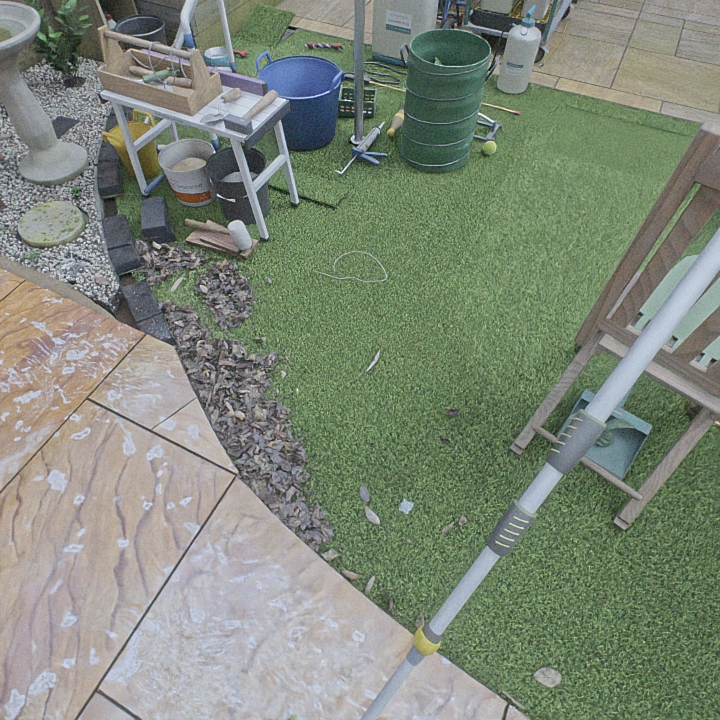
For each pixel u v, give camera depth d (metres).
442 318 1.927
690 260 1.338
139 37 2.752
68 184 2.305
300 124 2.391
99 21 2.812
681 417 1.700
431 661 1.212
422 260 2.111
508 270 2.089
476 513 1.499
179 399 1.627
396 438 1.645
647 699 1.241
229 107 1.860
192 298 1.977
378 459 1.606
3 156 2.421
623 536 1.473
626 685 1.261
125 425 1.573
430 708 1.159
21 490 1.455
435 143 2.312
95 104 2.702
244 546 1.365
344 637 1.241
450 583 1.388
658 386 1.765
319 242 2.157
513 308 1.963
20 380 1.667
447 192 2.379
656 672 1.270
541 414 1.569
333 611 1.274
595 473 1.576
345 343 1.868
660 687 1.262
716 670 1.284
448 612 0.881
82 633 1.248
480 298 1.981
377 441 1.642
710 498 1.540
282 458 1.585
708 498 1.540
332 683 1.187
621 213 2.300
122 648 1.237
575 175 2.445
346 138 2.601
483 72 2.103
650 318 1.325
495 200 2.327
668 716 1.228
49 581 1.316
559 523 1.482
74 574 1.325
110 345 1.749
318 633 1.246
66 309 1.841
